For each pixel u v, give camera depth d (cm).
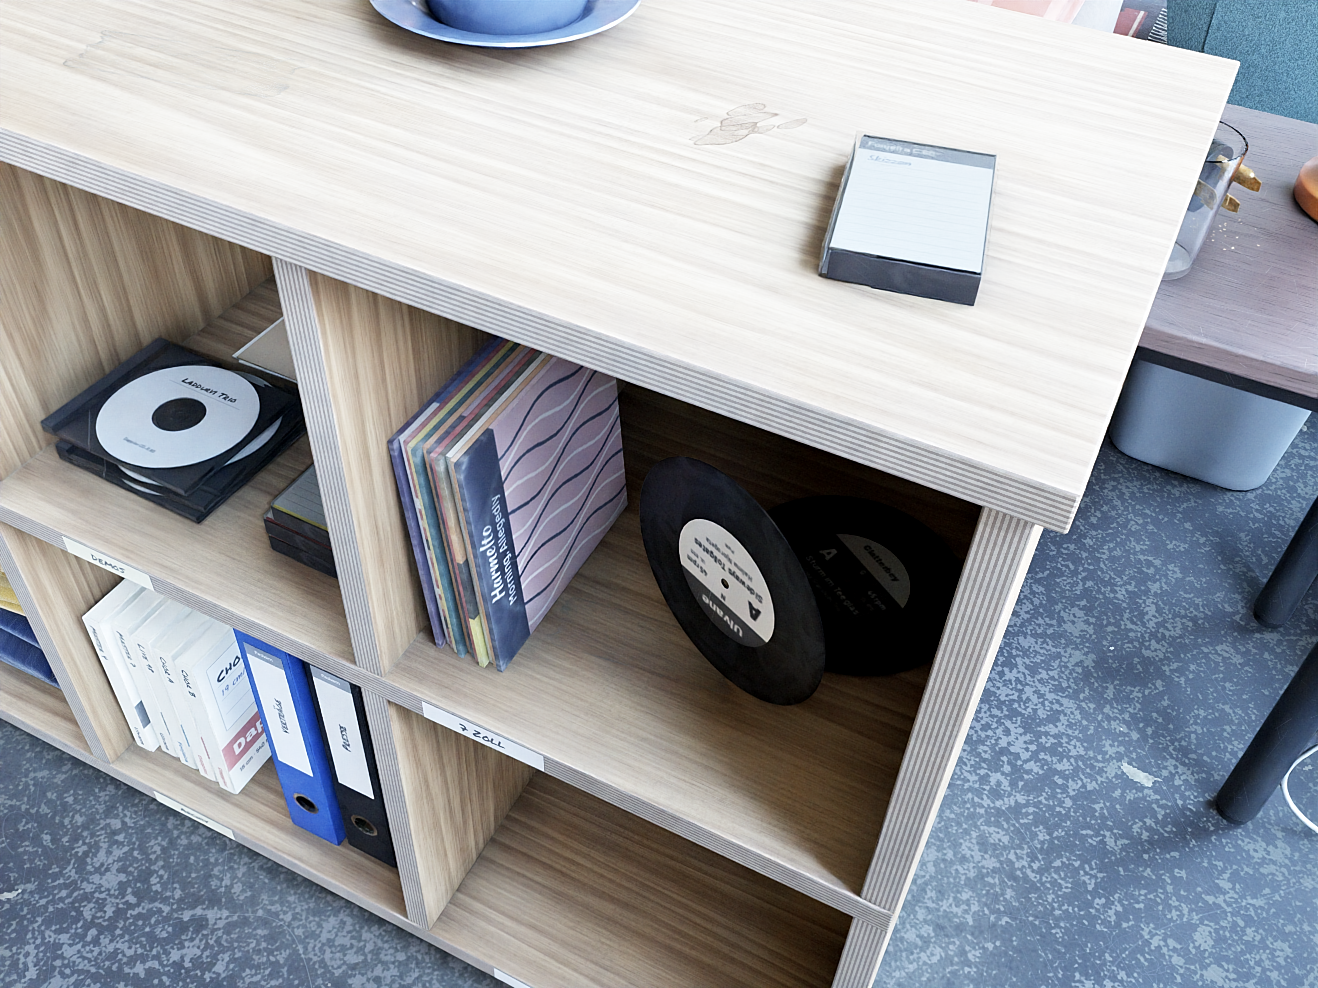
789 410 49.7
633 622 86.7
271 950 112.9
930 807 64.0
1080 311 54.2
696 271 55.2
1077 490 46.0
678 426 101.7
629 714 81.1
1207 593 149.0
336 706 96.2
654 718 81.0
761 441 100.8
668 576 83.6
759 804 76.7
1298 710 113.2
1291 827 126.5
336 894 117.0
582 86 67.3
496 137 63.0
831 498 96.1
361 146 61.8
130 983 110.3
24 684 123.9
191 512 91.6
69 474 94.9
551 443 80.7
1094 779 129.5
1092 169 63.1
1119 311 54.3
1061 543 153.9
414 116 64.2
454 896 109.6
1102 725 134.5
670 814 76.2
